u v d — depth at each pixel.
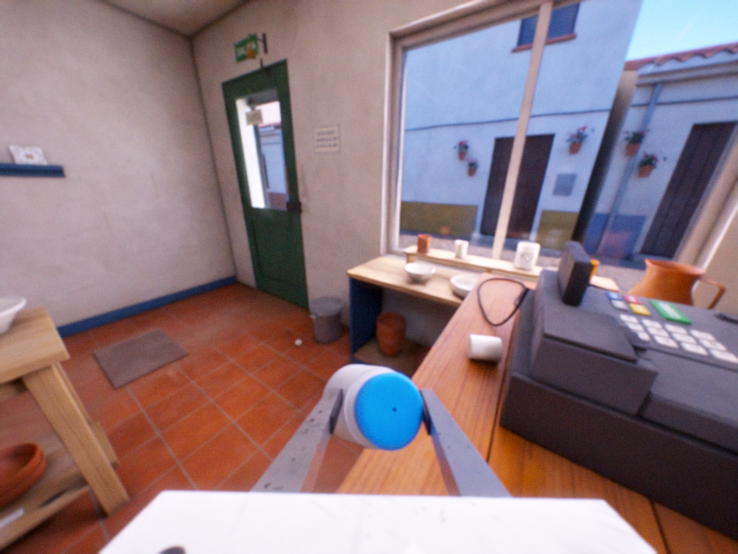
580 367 0.287
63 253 1.904
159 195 2.315
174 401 1.438
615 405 0.278
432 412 0.127
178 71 2.247
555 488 0.290
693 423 0.245
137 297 2.333
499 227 1.364
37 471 0.871
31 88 1.646
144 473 1.085
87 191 1.941
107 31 1.862
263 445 1.210
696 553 0.240
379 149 1.543
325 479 1.078
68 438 0.806
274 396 1.485
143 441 1.216
